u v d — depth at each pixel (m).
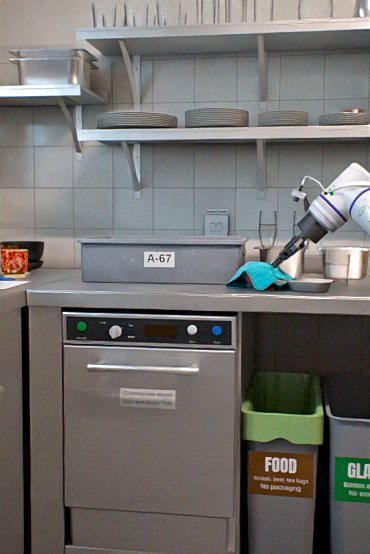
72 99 2.234
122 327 1.707
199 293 1.665
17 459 1.739
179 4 2.263
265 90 2.238
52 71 2.126
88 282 1.922
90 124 2.344
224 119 2.009
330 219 1.653
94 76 2.327
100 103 2.308
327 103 2.214
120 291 1.698
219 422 1.690
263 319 2.309
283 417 1.684
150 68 2.295
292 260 2.045
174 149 2.306
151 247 1.891
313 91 2.218
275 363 2.316
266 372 2.148
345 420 1.660
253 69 2.242
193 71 2.273
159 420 1.714
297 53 2.215
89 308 1.802
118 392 1.724
